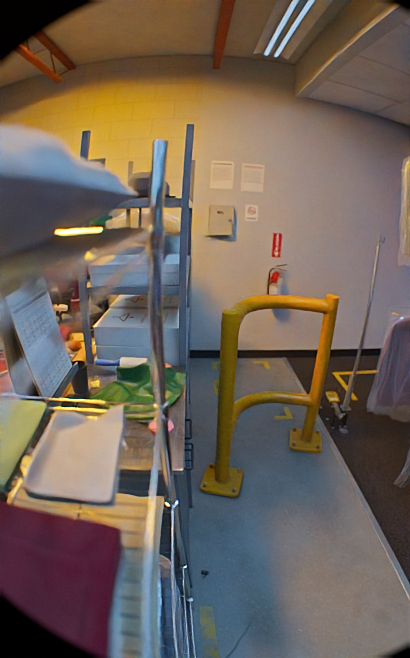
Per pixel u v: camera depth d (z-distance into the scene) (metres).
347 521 1.518
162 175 0.447
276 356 3.539
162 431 0.603
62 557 0.213
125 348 1.277
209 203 2.894
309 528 1.488
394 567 1.162
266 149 2.766
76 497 0.334
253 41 1.990
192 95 2.472
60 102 2.251
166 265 1.183
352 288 3.383
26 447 0.408
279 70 2.452
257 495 1.729
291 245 3.138
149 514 0.349
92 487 0.363
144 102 2.430
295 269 3.230
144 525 0.537
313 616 0.956
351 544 1.358
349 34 1.317
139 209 1.907
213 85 2.456
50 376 0.726
